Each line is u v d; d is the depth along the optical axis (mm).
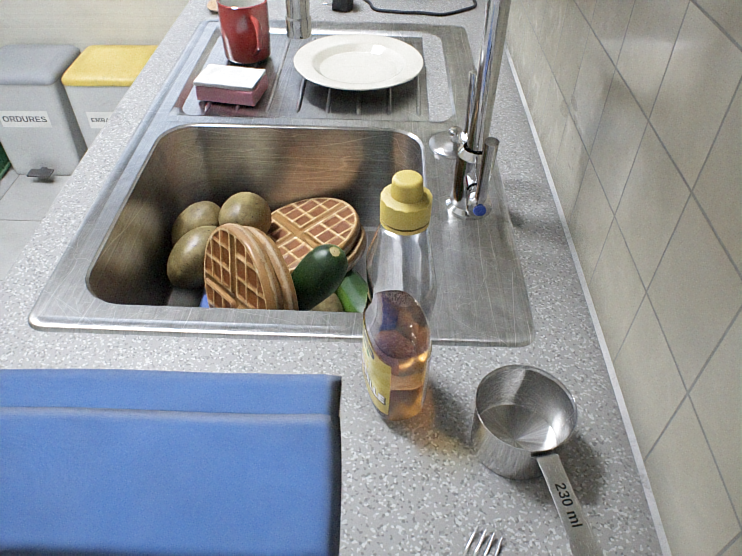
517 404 532
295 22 578
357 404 533
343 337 583
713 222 398
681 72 446
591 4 643
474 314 610
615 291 562
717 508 380
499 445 458
